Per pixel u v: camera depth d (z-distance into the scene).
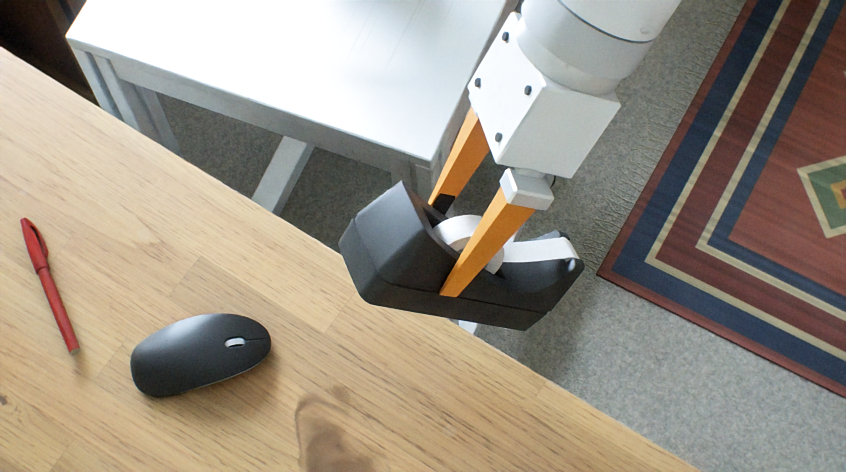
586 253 1.885
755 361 1.805
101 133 1.133
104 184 1.111
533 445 0.998
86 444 1.015
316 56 1.142
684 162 1.936
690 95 1.987
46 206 1.105
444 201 0.889
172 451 1.010
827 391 1.781
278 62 1.142
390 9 1.159
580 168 1.944
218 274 1.071
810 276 1.850
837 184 1.908
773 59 2.003
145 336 1.051
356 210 1.934
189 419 1.020
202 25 1.162
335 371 1.031
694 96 1.983
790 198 1.903
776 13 2.038
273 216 1.091
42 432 1.021
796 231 1.880
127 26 1.167
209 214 1.094
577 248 1.891
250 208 1.095
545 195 0.790
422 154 1.097
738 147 1.942
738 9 2.049
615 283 1.862
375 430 1.010
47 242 1.091
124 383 1.035
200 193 1.103
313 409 1.019
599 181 1.934
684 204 1.907
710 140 1.949
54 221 1.099
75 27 1.170
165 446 1.012
